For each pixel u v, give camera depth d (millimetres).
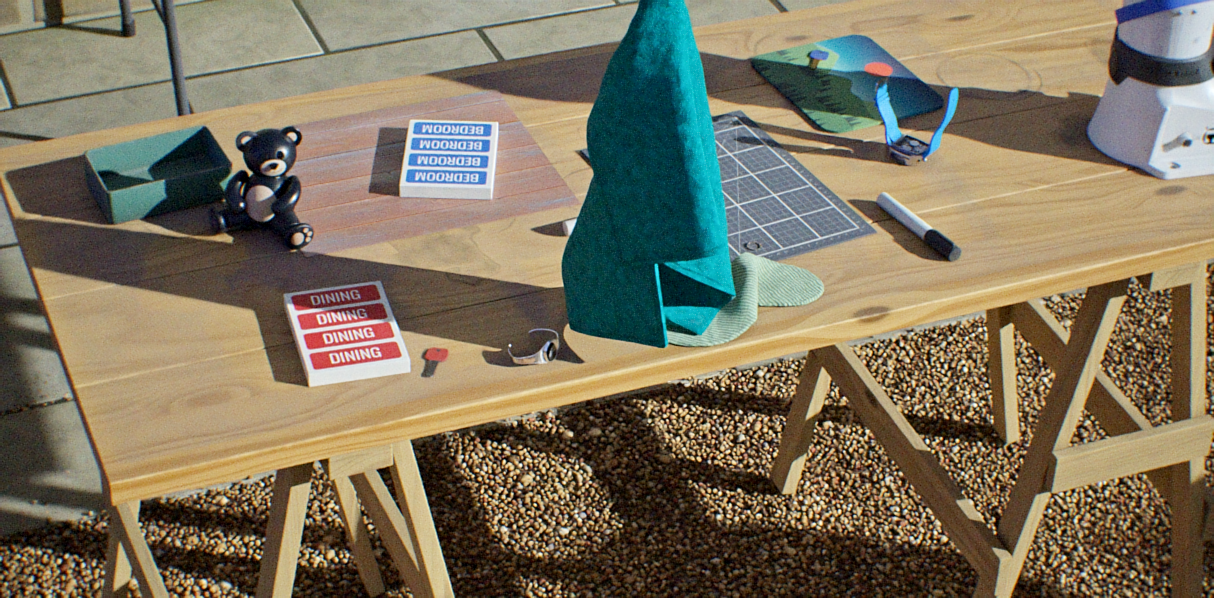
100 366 2373
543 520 3386
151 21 4576
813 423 3377
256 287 2499
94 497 3378
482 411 2355
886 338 3783
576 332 2452
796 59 2948
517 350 2422
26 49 4471
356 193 2658
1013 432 3547
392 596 3239
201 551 3293
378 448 2354
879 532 3381
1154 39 2694
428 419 2333
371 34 4561
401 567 2895
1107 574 3329
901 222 2642
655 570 3297
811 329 2474
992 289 2549
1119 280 2693
